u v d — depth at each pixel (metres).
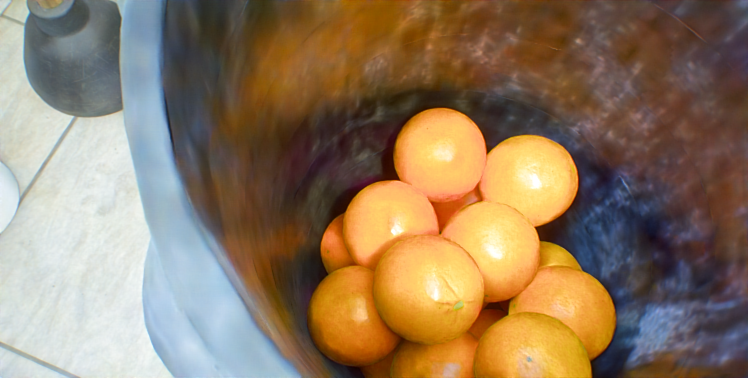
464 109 0.551
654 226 0.481
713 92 0.387
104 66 0.637
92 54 0.624
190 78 0.230
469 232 0.474
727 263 0.393
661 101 0.429
